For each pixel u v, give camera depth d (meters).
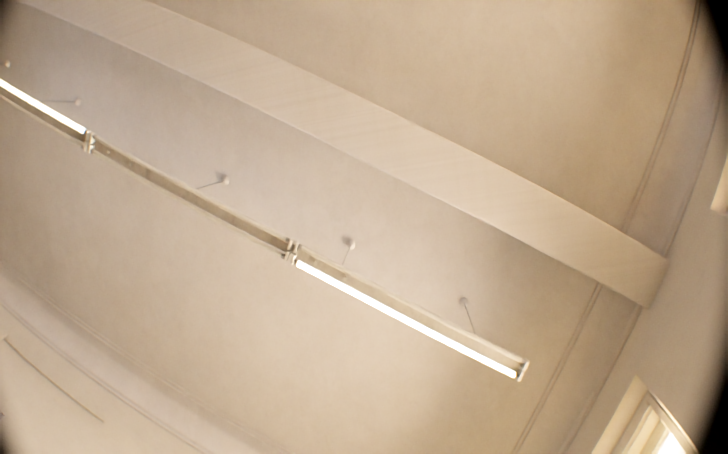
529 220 2.154
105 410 2.842
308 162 2.607
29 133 2.958
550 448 2.583
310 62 2.481
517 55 2.271
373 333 2.763
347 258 2.689
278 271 2.794
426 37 2.340
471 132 2.401
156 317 3.054
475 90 2.351
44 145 2.949
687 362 1.689
